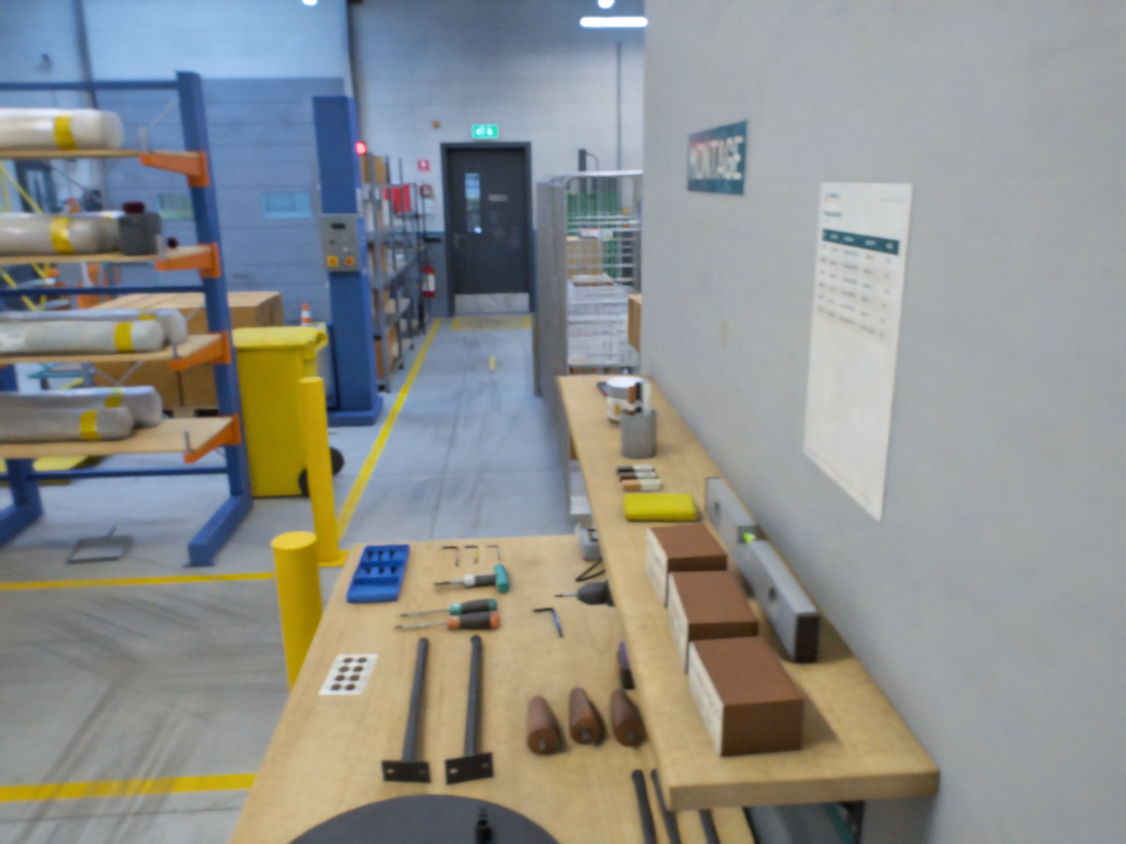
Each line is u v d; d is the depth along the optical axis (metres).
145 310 4.340
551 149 11.020
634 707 1.424
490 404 7.039
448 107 10.802
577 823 1.213
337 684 1.549
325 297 7.201
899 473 0.742
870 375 0.791
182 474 4.726
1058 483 0.525
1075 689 0.515
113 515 4.797
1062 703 0.528
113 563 4.189
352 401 6.546
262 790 1.288
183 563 4.178
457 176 11.233
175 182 10.754
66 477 4.689
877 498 0.784
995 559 0.597
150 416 4.402
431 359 8.836
